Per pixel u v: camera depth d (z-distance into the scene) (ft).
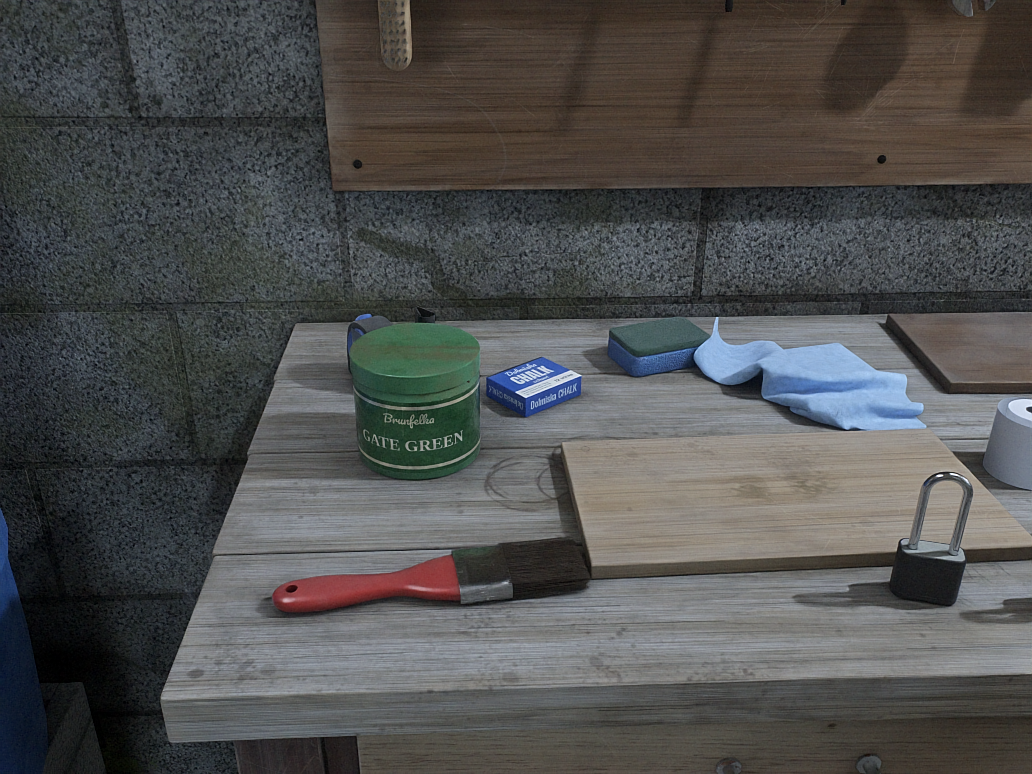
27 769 3.407
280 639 2.144
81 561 4.199
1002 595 2.292
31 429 3.895
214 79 3.313
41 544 4.149
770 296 3.777
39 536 4.130
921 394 3.207
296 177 3.478
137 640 4.413
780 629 2.180
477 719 2.058
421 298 3.713
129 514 4.101
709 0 3.209
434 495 2.657
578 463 2.722
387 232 3.587
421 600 2.263
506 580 2.246
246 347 3.774
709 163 3.458
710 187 3.500
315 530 2.510
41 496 4.040
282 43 3.270
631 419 3.047
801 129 3.418
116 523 4.119
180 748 4.730
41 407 3.852
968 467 2.800
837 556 2.359
